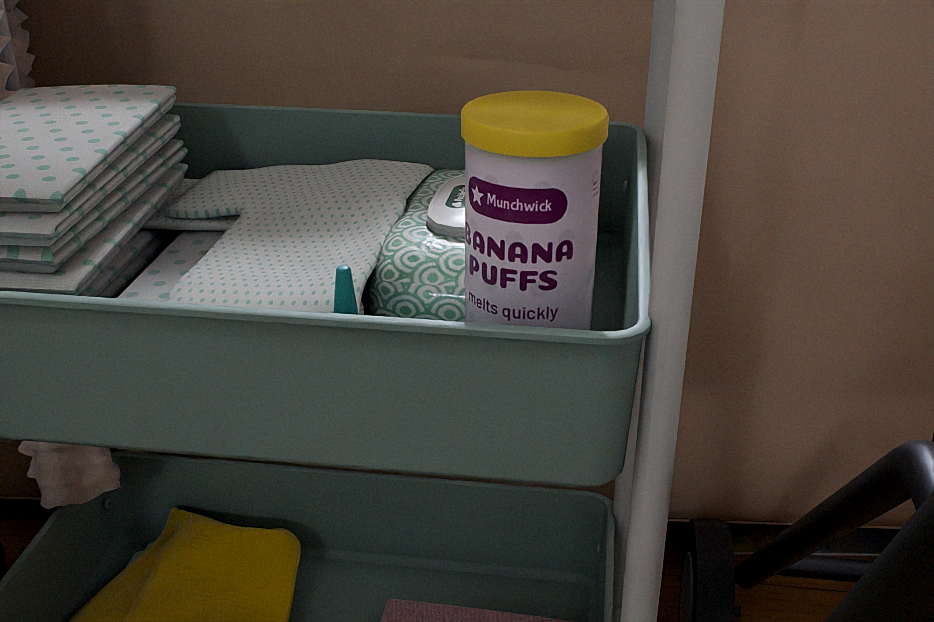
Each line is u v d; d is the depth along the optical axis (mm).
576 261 484
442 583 909
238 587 864
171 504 944
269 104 876
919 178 878
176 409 519
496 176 464
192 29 851
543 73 853
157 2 843
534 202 464
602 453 499
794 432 1000
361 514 920
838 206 892
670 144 440
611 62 846
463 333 472
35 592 825
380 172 706
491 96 496
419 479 899
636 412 806
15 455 1059
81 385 520
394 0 833
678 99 430
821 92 849
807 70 842
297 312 483
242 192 700
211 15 845
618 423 493
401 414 502
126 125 650
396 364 489
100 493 855
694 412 995
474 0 830
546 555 911
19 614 803
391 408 501
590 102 487
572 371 477
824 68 840
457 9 834
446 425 502
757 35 831
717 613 854
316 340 488
